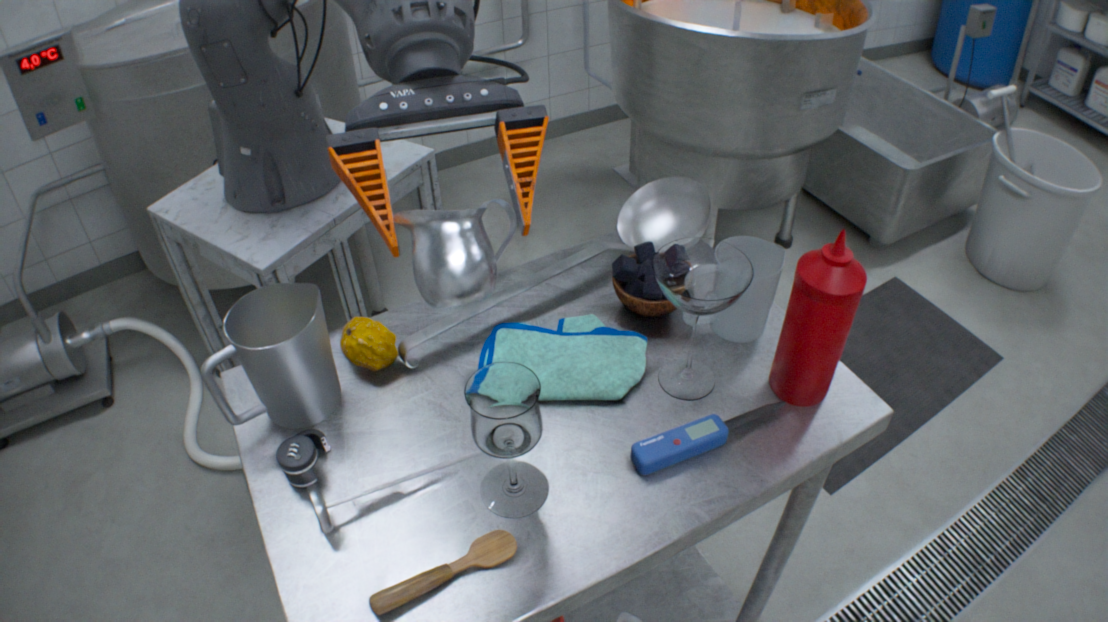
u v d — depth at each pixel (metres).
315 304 0.826
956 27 3.527
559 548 0.711
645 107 2.008
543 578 0.686
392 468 0.790
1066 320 2.192
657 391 0.867
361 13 0.553
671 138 2.016
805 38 1.683
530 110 0.551
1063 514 1.623
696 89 1.851
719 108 1.864
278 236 1.112
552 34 2.842
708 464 0.784
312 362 0.782
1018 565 1.531
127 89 1.435
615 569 0.692
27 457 1.853
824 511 1.707
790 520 1.008
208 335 1.404
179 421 1.974
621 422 0.833
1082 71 3.197
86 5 1.881
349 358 0.877
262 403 0.816
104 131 1.544
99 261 2.427
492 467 0.790
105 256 2.430
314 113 1.160
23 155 2.038
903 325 2.194
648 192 1.108
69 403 1.908
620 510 0.743
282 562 0.698
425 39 0.543
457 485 0.772
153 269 1.888
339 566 0.697
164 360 2.168
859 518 1.684
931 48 4.103
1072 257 2.465
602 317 0.969
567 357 0.878
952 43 3.599
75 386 1.960
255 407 0.810
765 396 0.855
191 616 1.511
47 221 2.221
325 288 2.417
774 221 2.646
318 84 1.701
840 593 1.535
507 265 2.481
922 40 4.010
